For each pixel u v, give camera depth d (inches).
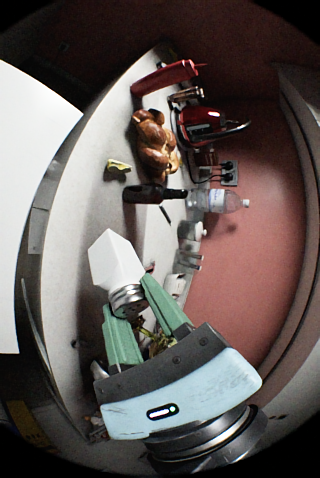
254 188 21.01
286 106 12.72
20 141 4.03
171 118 15.90
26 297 18.76
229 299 20.24
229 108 25.41
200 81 18.91
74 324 9.05
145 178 14.19
